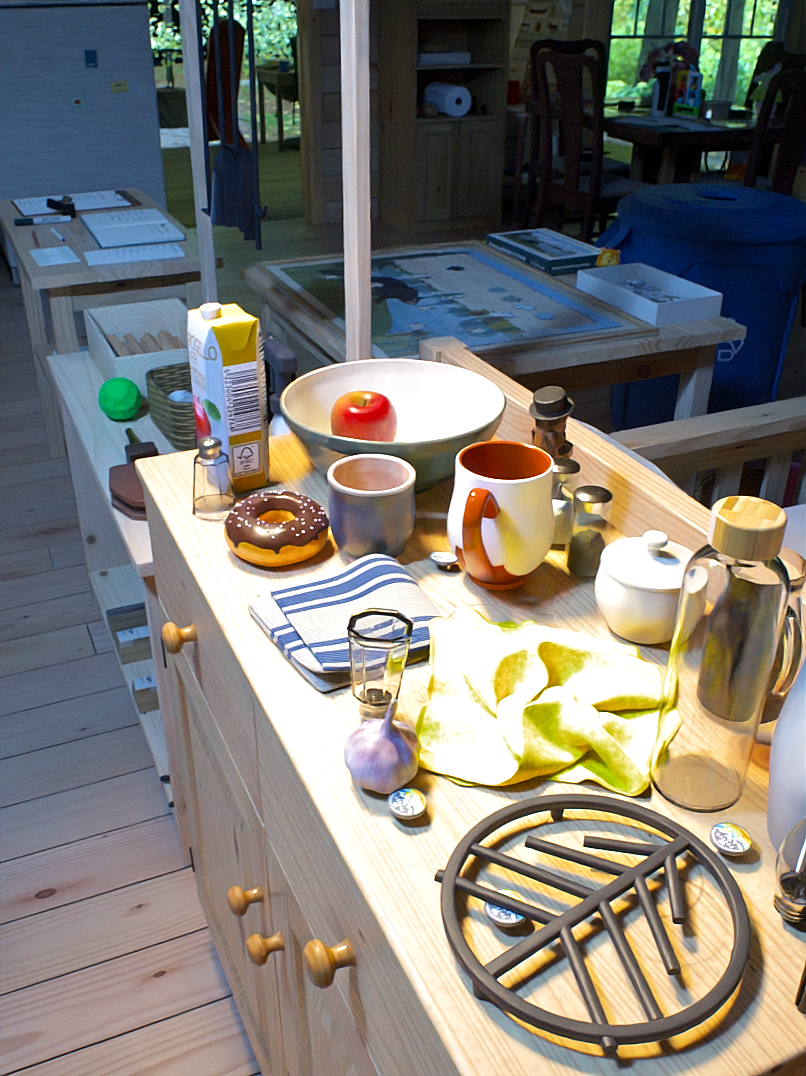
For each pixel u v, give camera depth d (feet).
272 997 3.526
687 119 14.449
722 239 8.943
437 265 7.595
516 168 19.037
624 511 3.688
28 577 8.228
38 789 6.117
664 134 13.220
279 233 18.722
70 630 7.582
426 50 18.087
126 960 5.064
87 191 15.253
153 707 6.243
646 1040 1.746
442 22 18.565
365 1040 2.387
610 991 1.885
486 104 18.718
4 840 5.753
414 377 3.972
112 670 7.159
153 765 6.316
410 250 7.966
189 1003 4.855
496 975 1.854
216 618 2.982
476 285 7.130
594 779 2.347
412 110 17.556
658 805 2.310
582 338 6.051
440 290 7.013
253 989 3.940
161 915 5.312
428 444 3.296
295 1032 3.247
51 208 8.487
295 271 7.396
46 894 5.420
